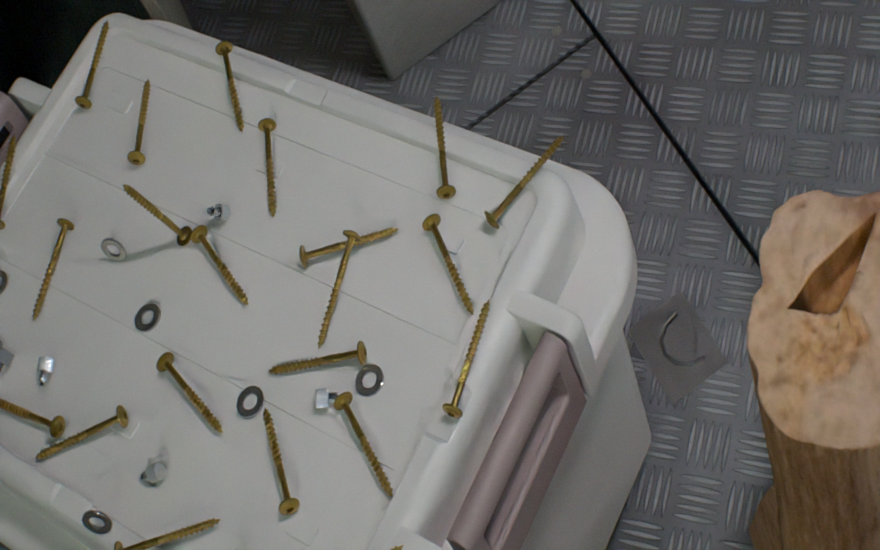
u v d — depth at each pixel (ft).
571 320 2.720
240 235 3.129
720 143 4.172
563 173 3.066
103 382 3.056
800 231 2.428
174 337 3.051
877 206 2.410
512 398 2.660
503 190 2.944
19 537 3.076
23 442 3.043
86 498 2.916
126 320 3.119
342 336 2.905
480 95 4.569
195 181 3.254
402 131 3.085
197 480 2.851
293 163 3.181
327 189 3.110
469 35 4.711
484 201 2.946
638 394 3.489
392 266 2.949
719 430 3.735
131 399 3.008
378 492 2.700
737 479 3.653
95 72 3.544
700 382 3.816
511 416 2.628
